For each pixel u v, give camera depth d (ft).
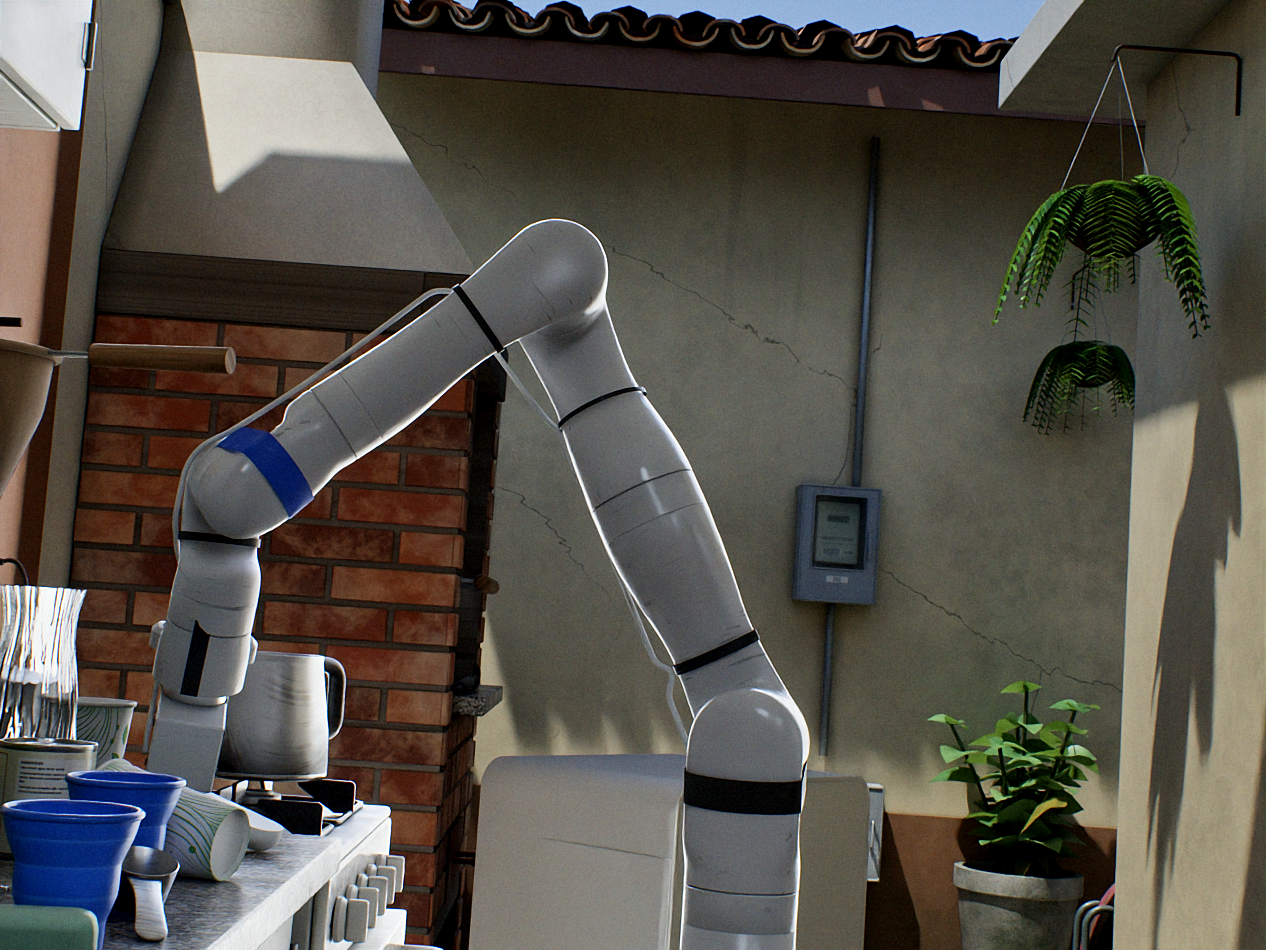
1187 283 11.554
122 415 9.366
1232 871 10.818
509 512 20.017
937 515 20.104
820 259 20.371
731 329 20.271
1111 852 19.730
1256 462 10.897
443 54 18.675
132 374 9.389
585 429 5.044
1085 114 14.609
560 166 20.421
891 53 19.190
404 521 9.340
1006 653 19.965
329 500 9.348
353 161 9.917
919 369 20.266
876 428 20.190
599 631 19.904
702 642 4.984
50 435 8.824
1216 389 11.702
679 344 20.243
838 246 20.390
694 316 20.278
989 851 19.706
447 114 20.457
